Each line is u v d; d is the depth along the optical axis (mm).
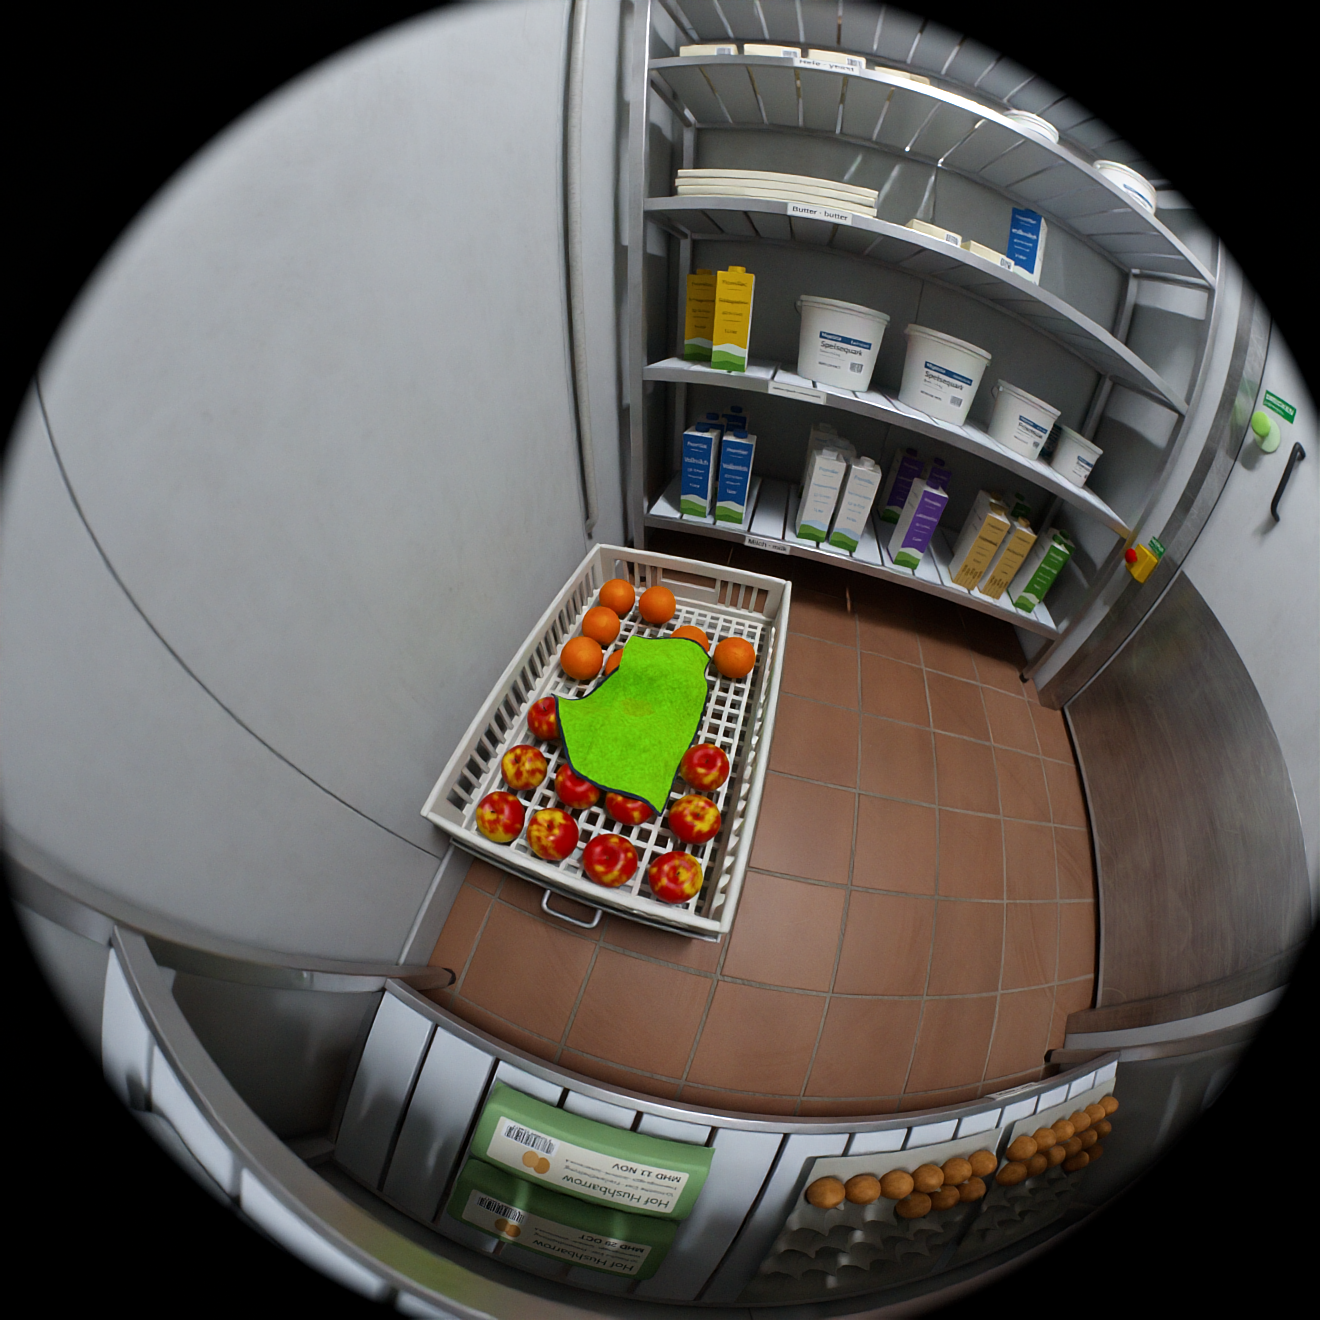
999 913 537
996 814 682
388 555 355
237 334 95
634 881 489
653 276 683
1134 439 423
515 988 495
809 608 1089
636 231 437
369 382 244
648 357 843
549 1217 108
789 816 714
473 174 169
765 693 665
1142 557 453
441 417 355
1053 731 815
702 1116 250
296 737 275
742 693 711
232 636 192
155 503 93
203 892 145
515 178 216
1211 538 255
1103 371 419
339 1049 259
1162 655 448
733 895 381
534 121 149
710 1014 484
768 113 242
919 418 582
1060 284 330
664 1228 115
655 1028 468
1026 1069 280
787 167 408
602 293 537
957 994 449
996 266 276
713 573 748
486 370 387
